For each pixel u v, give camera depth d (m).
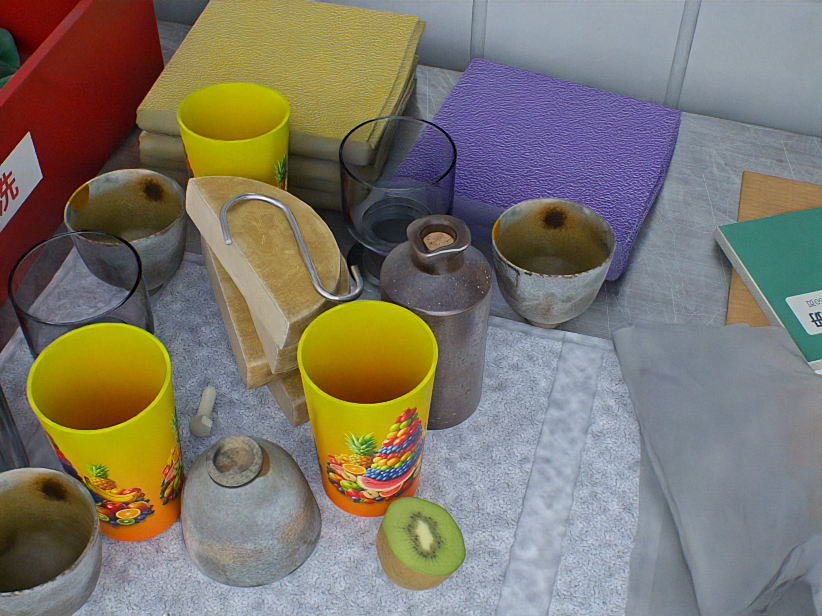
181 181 0.917
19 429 0.751
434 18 1.050
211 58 0.938
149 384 0.678
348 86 0.913
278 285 0.694
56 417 0.657
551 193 0.878
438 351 0.694
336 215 0.907
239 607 0.664
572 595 0.673
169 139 0.891
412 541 0.654
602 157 0.909
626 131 0.933
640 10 0.984
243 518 0.638
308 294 0.696
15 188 0.810
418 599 0.670
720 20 0.969
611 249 0.778
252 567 0.657
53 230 0.879
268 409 0.766
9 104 0.780
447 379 0.716
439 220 0.677
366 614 0.662
